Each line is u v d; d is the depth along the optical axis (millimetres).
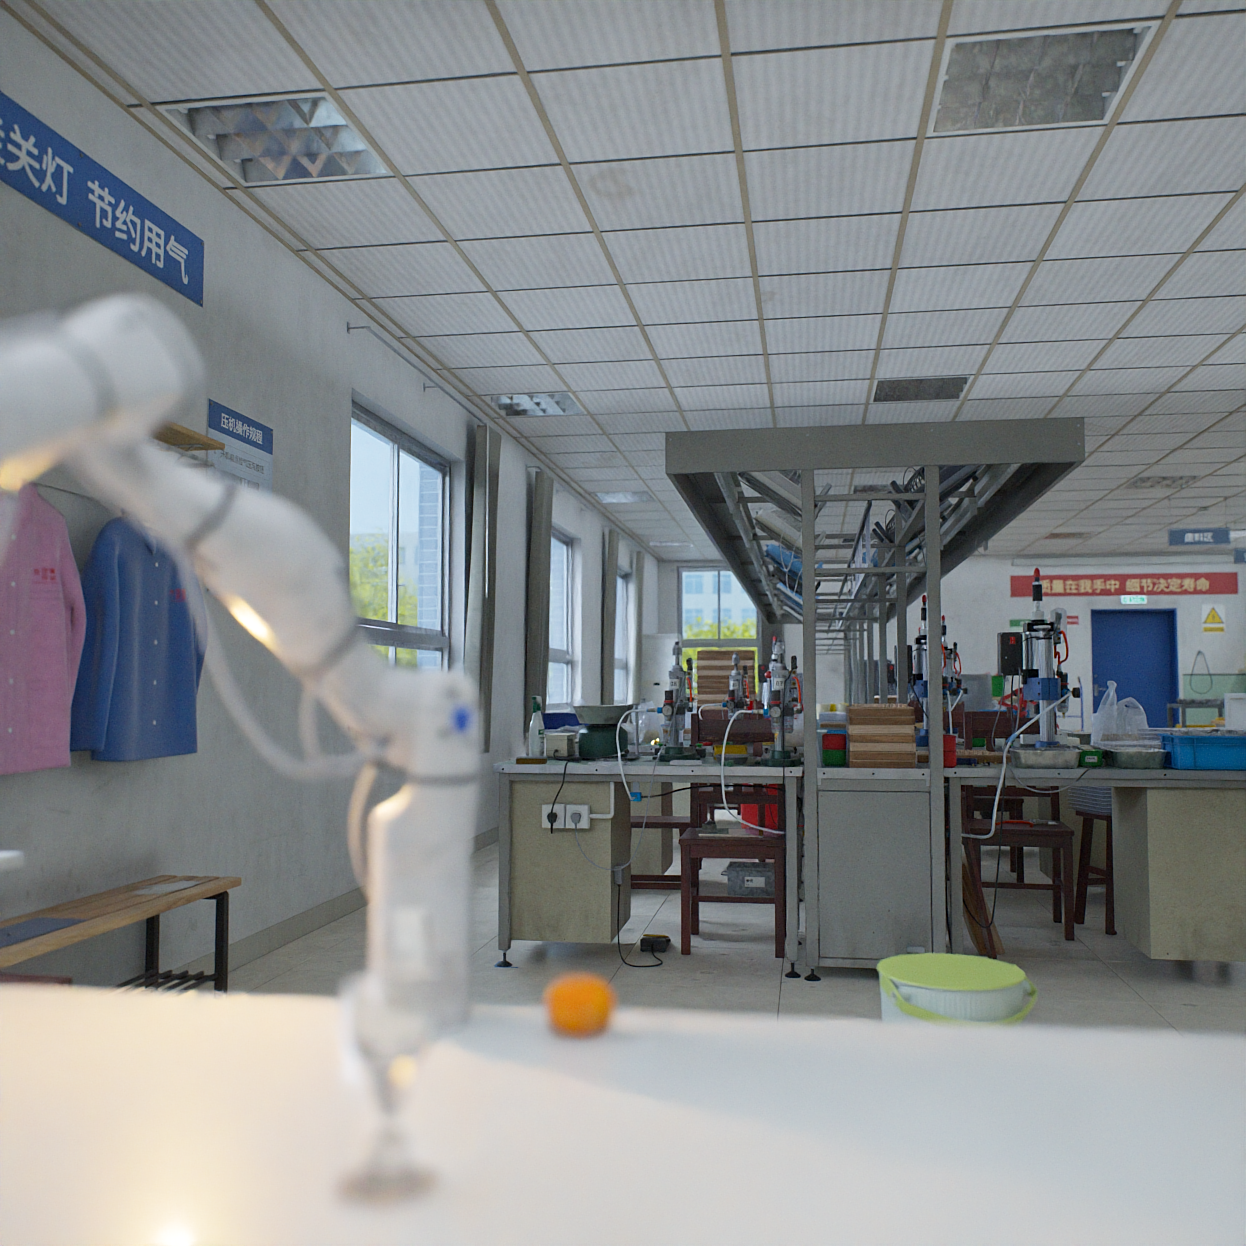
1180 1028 3506
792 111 3627
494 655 7803
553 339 5997
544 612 8779
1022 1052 991
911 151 3903
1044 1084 911
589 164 3992
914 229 4563
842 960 4070
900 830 4066
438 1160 766
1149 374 6669
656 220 4471
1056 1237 657
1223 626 15202
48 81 3252
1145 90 3505
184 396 821
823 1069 948
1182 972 4196
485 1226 672
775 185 4165
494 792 7771
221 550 897
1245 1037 1033
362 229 4557
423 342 6052
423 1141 798
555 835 4330
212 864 4102
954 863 4101
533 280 5122
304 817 4851
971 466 4698
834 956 4077
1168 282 5163
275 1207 697
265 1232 664
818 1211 690
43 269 3223
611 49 3273
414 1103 871
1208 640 15227
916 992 2629
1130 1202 702
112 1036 1040
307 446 4915
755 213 4410
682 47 3265
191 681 3638
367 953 4509
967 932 4886
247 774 4363
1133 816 4223
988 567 15713
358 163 4055
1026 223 4503
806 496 4175
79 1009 1127
